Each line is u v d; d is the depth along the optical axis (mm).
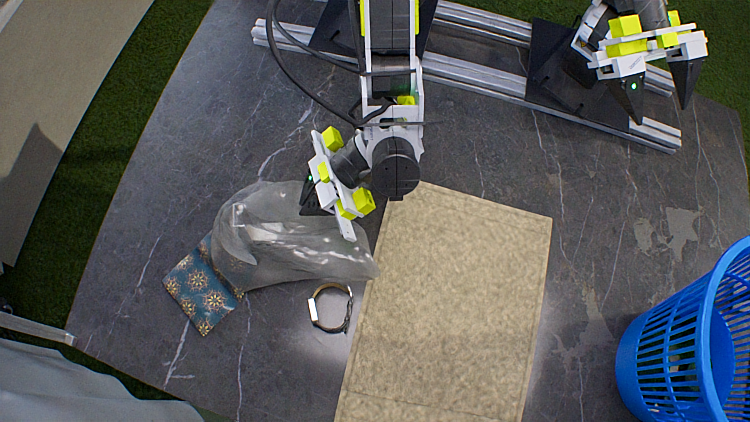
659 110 905
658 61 1888
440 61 888
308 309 762
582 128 884
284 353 737
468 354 732
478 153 861
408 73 585
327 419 700
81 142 1731
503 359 728
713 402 415
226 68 932
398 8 548
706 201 830
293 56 940
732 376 623
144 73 1846
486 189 836
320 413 704
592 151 866
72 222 1607
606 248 797
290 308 762
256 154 860
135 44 1908
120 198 830
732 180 848
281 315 758
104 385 645
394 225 808
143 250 795
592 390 710
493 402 704
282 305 764
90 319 748
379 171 577
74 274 1535
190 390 711
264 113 891
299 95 905
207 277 776
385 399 708
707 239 801
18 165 1458
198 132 878
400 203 822
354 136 674
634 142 875
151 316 753
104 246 796
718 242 799
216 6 998
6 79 1282
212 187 837
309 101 900
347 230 656
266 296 769
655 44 442
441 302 762
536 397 709
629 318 751
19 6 1226
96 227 1601
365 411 701
